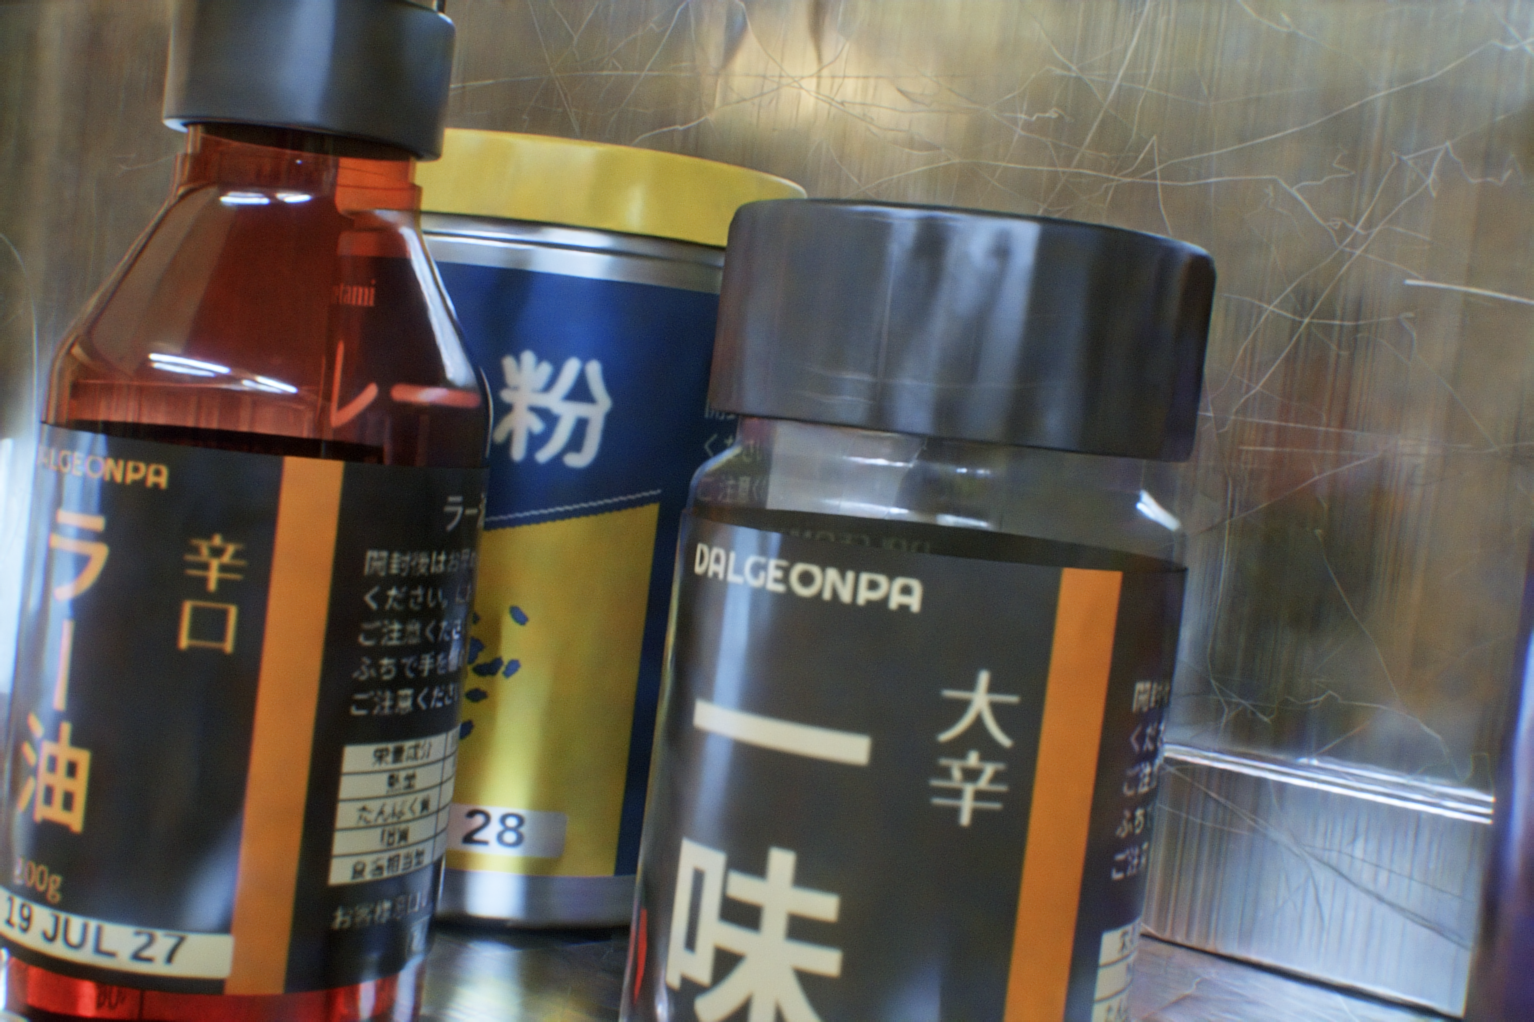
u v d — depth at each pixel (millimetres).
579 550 277
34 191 509
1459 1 306
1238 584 323
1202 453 328
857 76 368
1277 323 321
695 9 390
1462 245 305
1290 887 305
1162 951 311
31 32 511
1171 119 332
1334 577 315
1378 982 297
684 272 280
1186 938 314
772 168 378
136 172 486
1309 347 318
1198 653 327
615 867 284
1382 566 310
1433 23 308
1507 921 205
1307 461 318
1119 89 338
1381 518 311
